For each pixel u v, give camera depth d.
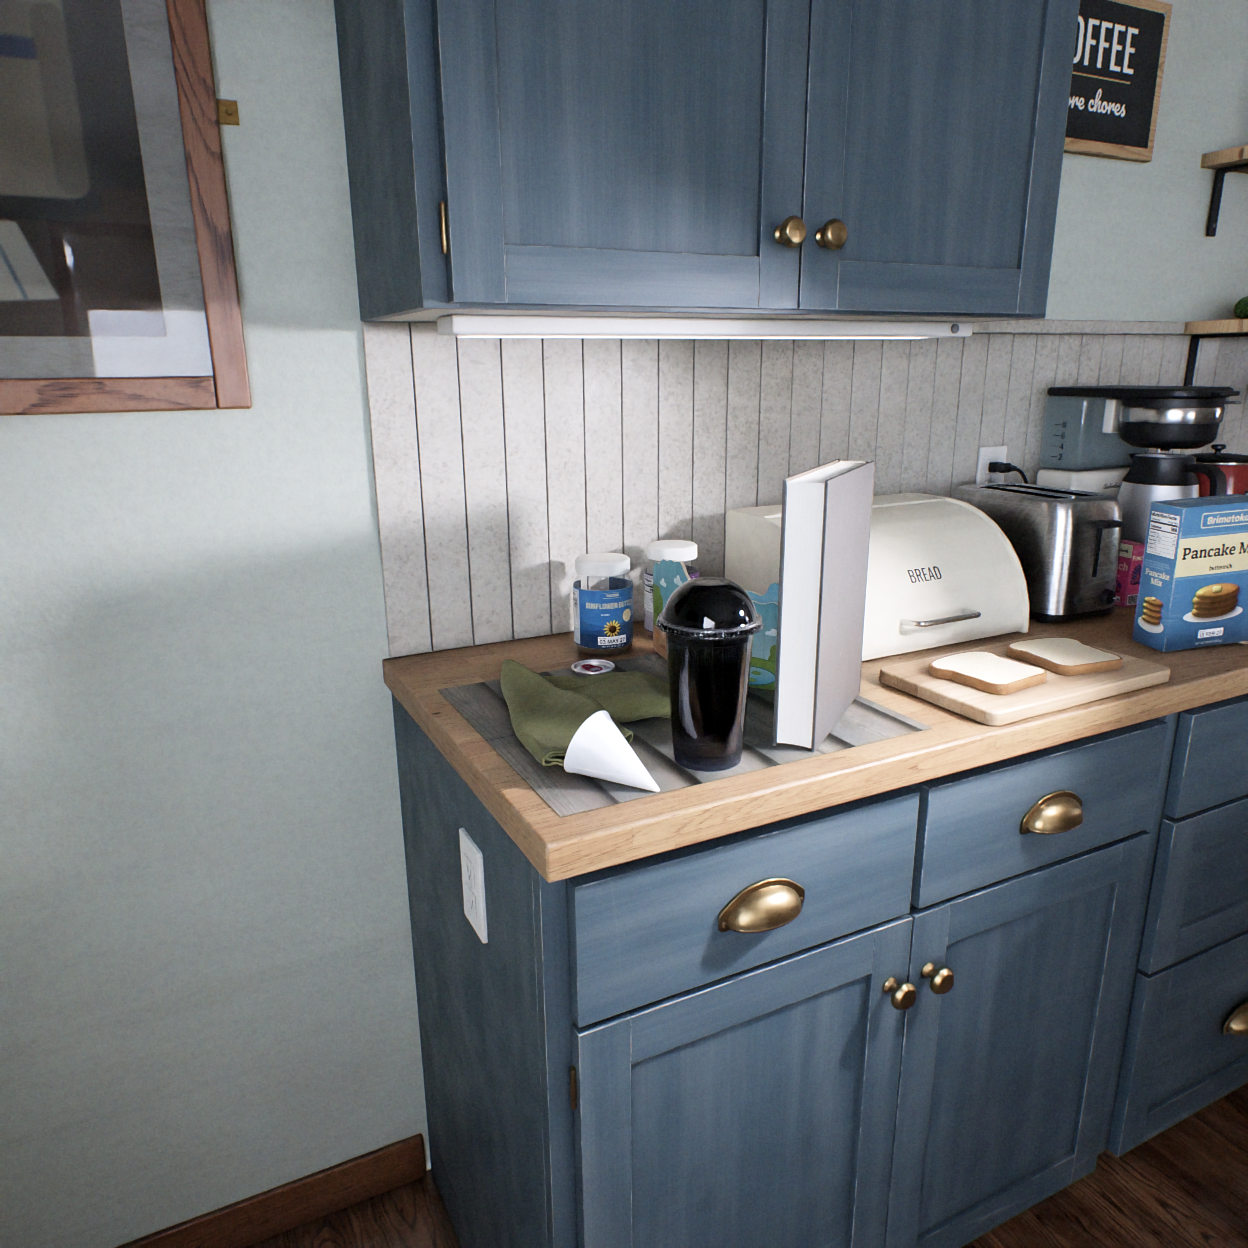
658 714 1.064
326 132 1.132
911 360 1.615
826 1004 1.064
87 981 1.247
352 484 1.247
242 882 1.311
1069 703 1.099
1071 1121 1.377
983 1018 1.212
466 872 1.069
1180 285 1.896
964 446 1.720
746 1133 1.056
